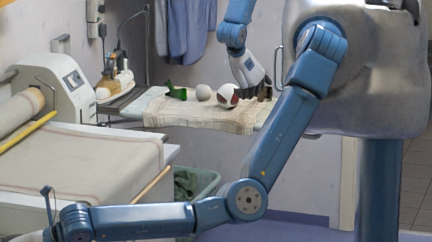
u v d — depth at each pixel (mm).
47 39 4012
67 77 3678
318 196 5175
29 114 3537
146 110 3975
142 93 4195
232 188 2767
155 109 3991
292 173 5157
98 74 4521
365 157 3275
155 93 4177
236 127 3894
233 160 5182
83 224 2569
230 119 3935
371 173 3268
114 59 4097
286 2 3193
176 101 4090
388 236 3339
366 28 3086
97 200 3095
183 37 4532
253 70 3791
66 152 3418
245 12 3672
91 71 4447
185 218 2705
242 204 2773
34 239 2584
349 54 3105
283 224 5223
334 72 2943
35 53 3761
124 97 4137
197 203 2731
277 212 5233
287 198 5203
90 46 4407
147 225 2654
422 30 3123
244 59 3754
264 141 2836
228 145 5160
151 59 5075
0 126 3346
